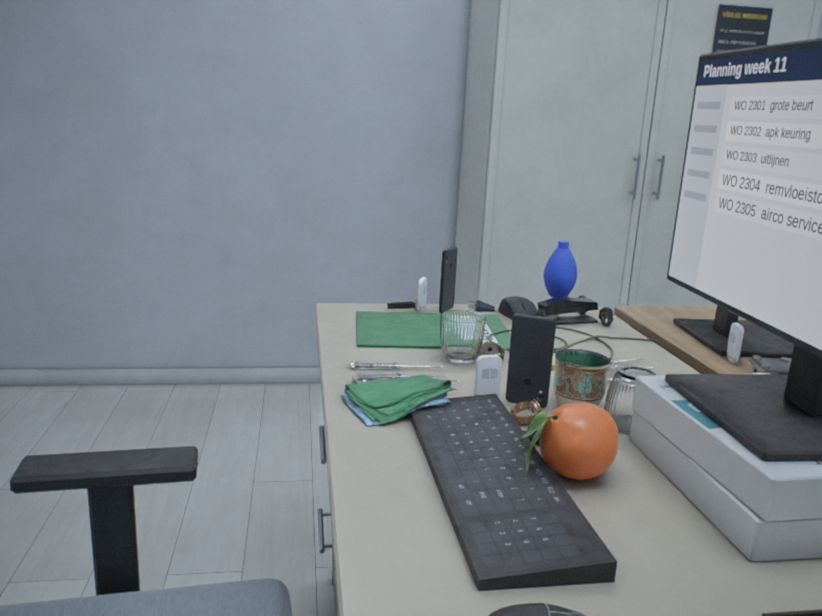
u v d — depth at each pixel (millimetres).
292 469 2446
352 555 745
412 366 1284
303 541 2045
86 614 989
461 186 3028
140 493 2250
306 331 3160
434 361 1337
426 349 1402
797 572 755
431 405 1089
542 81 2553
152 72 2785
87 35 2716
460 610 671
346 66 2884
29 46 2698
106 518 1037
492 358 1142
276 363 3180
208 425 2745
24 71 2718
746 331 1594
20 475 975
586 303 1624
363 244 3092
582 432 882
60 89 2753
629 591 710
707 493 847
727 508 808
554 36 2517
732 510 798
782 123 840
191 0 2736
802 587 730
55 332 3000
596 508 859
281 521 2138
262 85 2857
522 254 2719
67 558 1918
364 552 751
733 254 936
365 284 3142
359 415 1076
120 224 2921
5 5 2649
